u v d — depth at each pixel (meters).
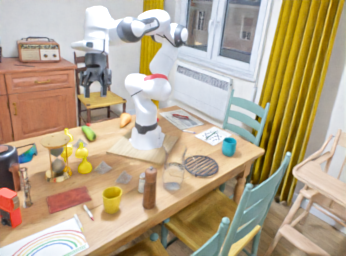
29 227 0.835
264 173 2.192
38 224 0.850
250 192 0.927
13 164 0.898
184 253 1.635
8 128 2.090
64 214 0.902
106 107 3.091
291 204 2.207
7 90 2.002
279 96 2.026
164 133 1.572
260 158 2.198
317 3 1.690
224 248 1.057
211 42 2.679
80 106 2.855
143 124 1.306
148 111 1.288
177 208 1.139
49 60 2.287
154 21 1.114
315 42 1.728
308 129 1.838
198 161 1.327
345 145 1.582
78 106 2.843
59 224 0.859
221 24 2.555
